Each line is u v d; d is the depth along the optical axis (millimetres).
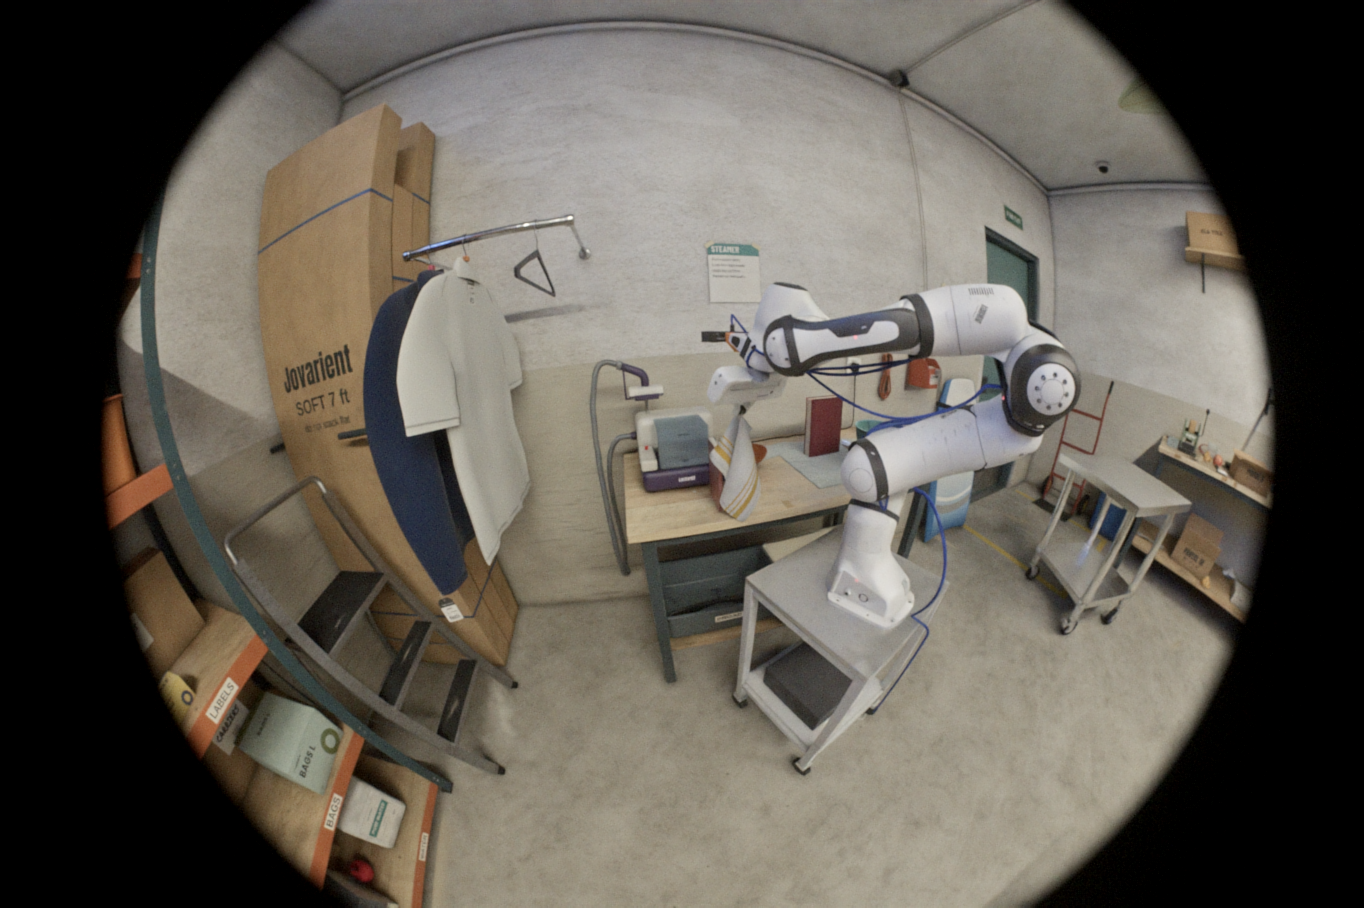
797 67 839
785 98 907
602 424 1266
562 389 1189
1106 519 1177
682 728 898
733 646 1258
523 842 420
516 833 444
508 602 1354
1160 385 756
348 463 712
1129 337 966
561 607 1495
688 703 1001
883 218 1177
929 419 467
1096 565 828
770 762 740
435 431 670
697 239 1097
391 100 540
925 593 598
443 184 804
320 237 466
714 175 1014
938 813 389
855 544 598
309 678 293
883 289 1299
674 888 337
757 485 810
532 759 726
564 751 779
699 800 629
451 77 591
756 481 805
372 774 389
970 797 386
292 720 210
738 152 989
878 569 579
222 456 348
